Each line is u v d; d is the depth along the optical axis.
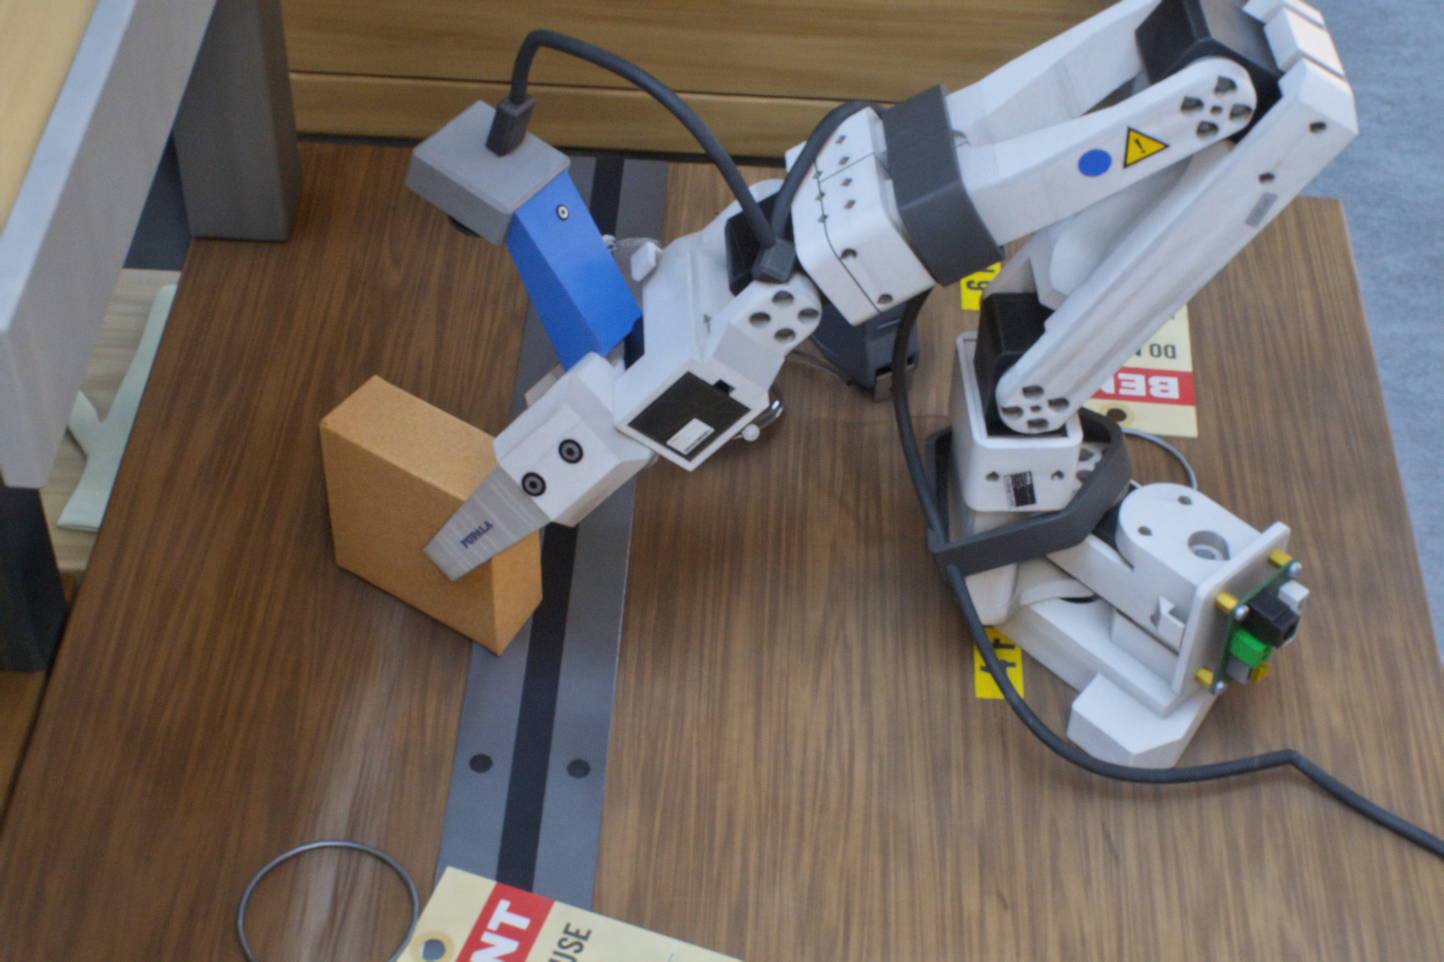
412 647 0.809
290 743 0.779
